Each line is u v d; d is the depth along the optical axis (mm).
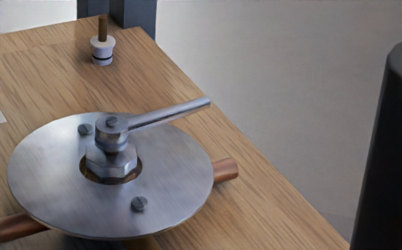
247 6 1594
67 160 744
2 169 813
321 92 1383
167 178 731
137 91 922
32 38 1035
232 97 1363
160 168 741
